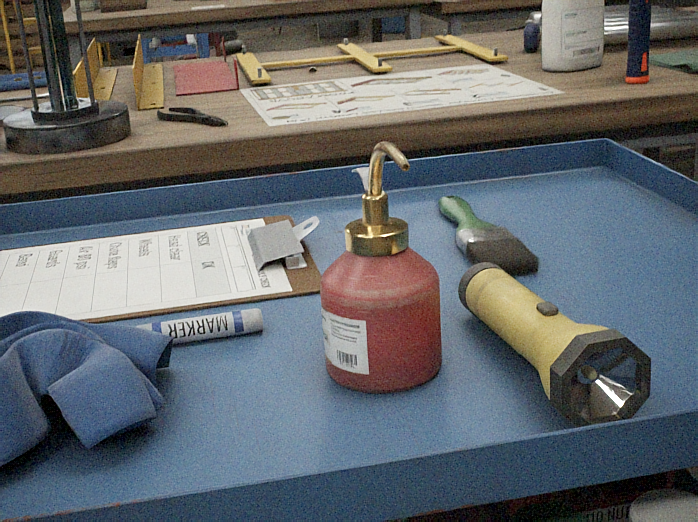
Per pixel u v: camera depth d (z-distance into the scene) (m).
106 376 0.593
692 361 0.652
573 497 1.025
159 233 0.987
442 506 0.512
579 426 0.568
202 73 1.647
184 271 0.875
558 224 0.945
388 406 0.621
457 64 1.583
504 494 0.517
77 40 3.097
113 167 1.138
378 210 0.625
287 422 0.610
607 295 0.770
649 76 1.376
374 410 0.617
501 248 0.843
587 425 0.569
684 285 0.779
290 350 0.710
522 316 0.642
